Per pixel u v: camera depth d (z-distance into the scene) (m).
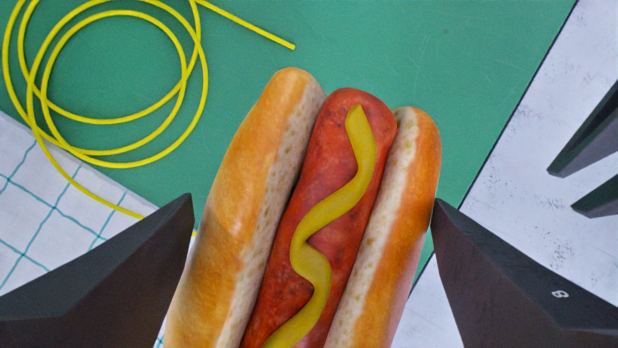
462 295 0.105
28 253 0.330
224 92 0.343
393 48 0.346
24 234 0.331
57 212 0.333
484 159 0.338
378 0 0.350
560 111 0.419
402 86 0.343
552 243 0.407
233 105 0.342
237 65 0.345
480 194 0.411
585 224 0.409
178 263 0.115
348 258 0.113
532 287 0.082
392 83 0.344
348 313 0.111
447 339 0.399
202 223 0.125
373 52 0.346
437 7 0.350
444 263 0.114
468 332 0.103
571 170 0.089
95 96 0.342
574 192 0.412
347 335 0.110
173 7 0.349
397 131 0.121
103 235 0.331
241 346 0.118
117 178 0.336
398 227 0.112
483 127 0.341
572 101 0.420
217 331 0.109
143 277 0.097
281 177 0.115
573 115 0.418
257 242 0.112
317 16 0.349
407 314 0.401
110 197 0.334
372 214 0.117
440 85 0.344
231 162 0.119
